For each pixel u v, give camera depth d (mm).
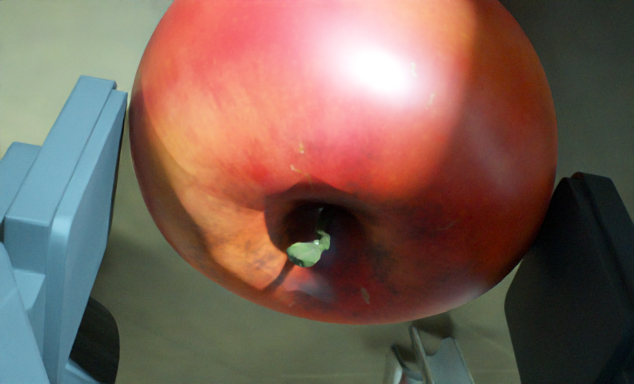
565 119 177
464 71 117
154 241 208
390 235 125
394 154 114
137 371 247
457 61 117
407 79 113
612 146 181
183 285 219
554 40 163
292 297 138
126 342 238
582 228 127
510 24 131
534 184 126
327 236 123
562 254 133
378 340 232
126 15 164
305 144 113
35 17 165
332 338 232
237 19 116
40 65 173
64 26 166
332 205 133
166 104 120
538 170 126
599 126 178
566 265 130
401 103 113
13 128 185
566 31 162
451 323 225
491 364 238
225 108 115
